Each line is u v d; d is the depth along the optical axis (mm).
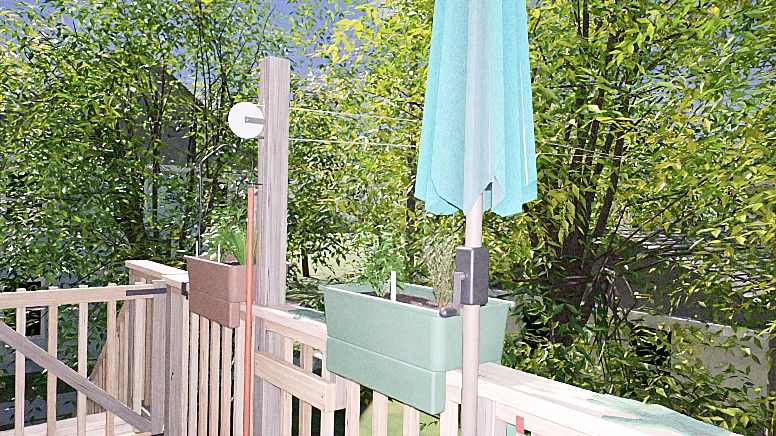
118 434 3416
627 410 1102
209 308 2434
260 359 2121
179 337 3098
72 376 2808
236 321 2285
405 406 1582
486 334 1423
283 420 2131
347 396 1804
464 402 1297
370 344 1531
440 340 1332
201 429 2789
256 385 2249
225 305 2301
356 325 1577
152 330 3047
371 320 1520
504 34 1242
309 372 1904
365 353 1553
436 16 1317
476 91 1207
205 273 2450
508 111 1237
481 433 1326
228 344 2577
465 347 1296
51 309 2775
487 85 1207
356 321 1575
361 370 1566
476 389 1296
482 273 1285
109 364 2943
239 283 2269
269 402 2219
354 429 1796
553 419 1142
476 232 1286
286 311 2105
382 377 1493
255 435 2252
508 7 1241
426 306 1512
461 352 1374
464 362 1298
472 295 1269
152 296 3030
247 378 2197
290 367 1959
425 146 1324
